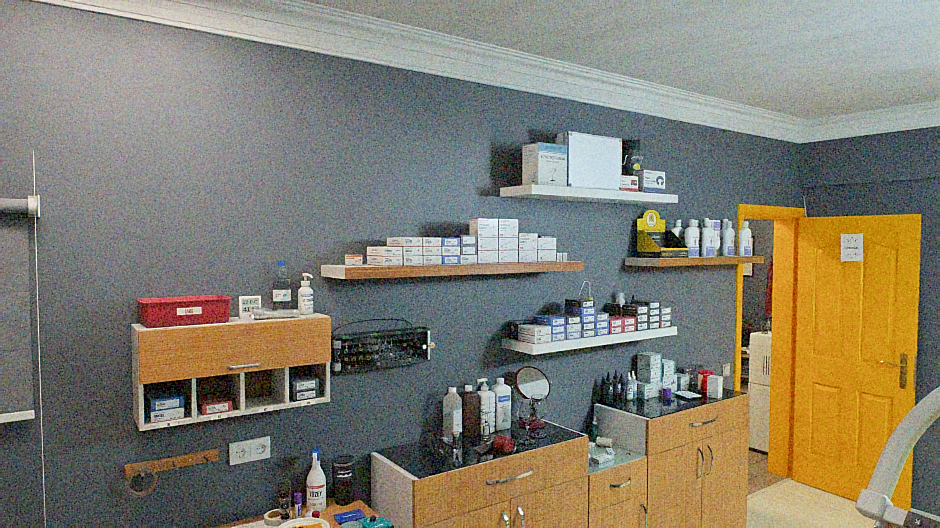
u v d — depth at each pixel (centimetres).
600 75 315.7
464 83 279.6
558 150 287.3
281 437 236.3
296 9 224.1
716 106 380.4
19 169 185.9
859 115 412.1
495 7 228.5
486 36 261.0
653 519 308.3
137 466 206.2
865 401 420.9
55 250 192.0
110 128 199.5
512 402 303.0
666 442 312.1
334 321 247.2
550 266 282.7
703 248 359.0
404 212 264.0
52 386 192.8
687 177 378.2
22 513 189.3
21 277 185.6
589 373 333.9
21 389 186.3
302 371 239.8
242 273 225.6
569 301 305.7
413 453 253.6
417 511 227.1
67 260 193.9
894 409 405.3
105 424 201.7
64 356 194.4
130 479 202.0
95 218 198.0
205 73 215.7
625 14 235.1
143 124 205.0
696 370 377.2
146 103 205.3
